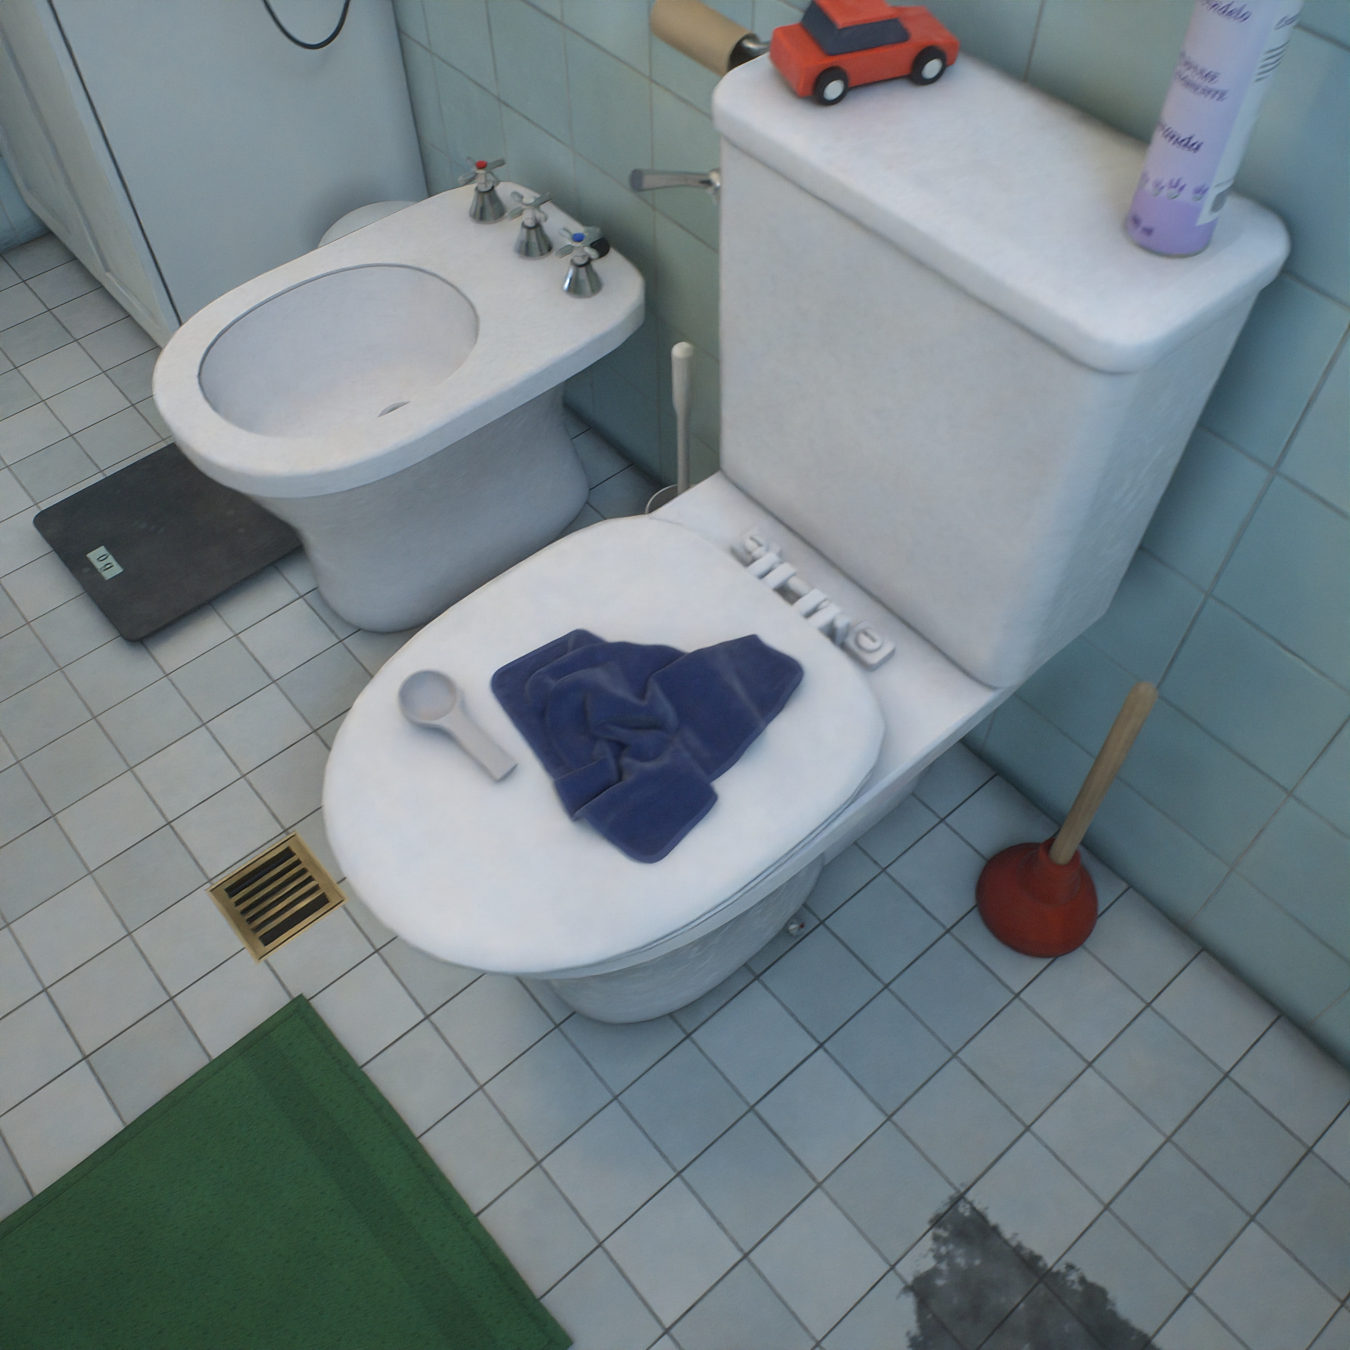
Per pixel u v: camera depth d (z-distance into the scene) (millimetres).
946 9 981
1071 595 1034
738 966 1365
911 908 1423
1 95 1788
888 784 1061
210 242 1690
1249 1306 1183
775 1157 1264
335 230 1729
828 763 1014
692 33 1083
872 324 949
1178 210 789
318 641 1650
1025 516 935
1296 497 975
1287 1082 1306
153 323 1795
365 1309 1181
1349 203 819
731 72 956
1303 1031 1336
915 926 1410
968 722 1104
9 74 1643
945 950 1393
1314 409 921
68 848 1473
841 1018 1348
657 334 1588
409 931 940
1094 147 890
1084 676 1297
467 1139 1276
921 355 925
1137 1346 1164
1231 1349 1162
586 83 1411
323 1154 1262
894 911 1421
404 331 1566
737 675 1042
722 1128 1281
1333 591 997
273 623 1668
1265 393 946
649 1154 1267
